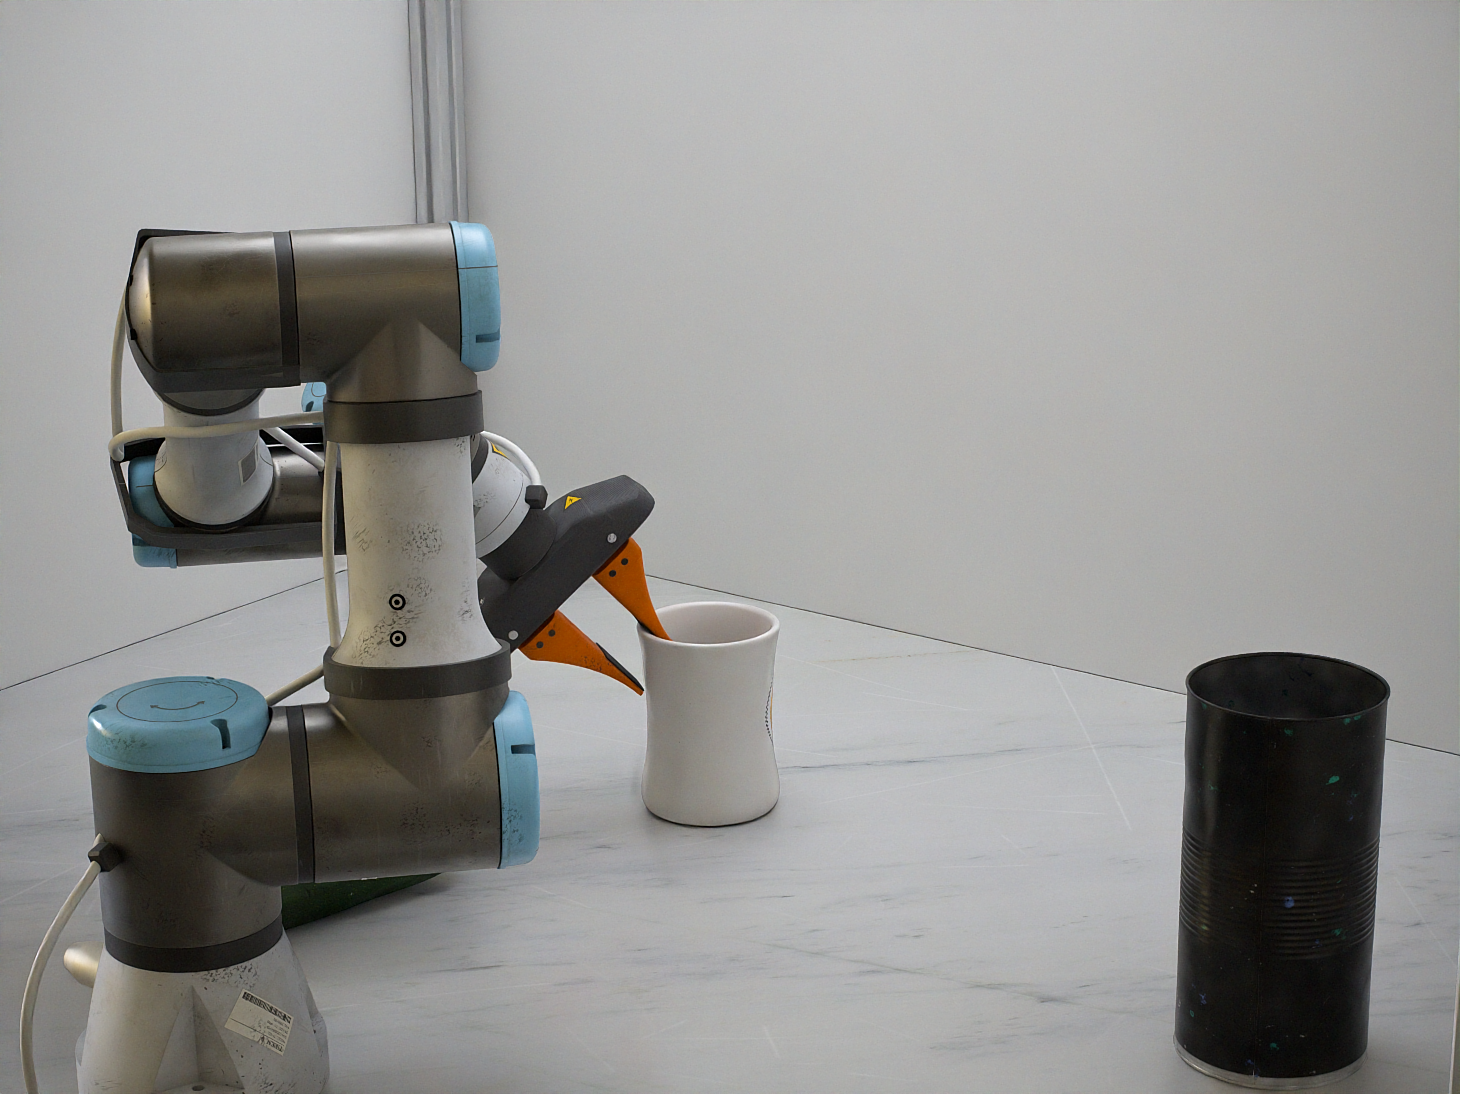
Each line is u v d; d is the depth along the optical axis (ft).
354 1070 5.082
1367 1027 5.049
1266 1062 4.956
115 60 6.903
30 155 6.753
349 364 4.780
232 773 4.782
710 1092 4.991
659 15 7.273
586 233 7.584
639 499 5.907
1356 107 6.212
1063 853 5.947
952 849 5.974
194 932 4.823
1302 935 4.887
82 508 7.057
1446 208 6.143
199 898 4.808
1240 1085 4.983
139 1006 4.854
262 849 4.808
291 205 7.433
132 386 7.117
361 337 4.750
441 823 4.849
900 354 7.078
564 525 5.893
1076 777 6.339
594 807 6.213
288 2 7.306
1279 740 4.790
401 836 4.845
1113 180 6.611
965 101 6.797
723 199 7.290
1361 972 4.970
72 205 6.876
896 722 6.674
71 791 6.333
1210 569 6.699
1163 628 6.813
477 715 4.858
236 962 4.870
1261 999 4.926
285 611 7.490
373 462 4.807
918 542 7.179
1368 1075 5.012
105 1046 4.889
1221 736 4.846
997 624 7.095
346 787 4.813
